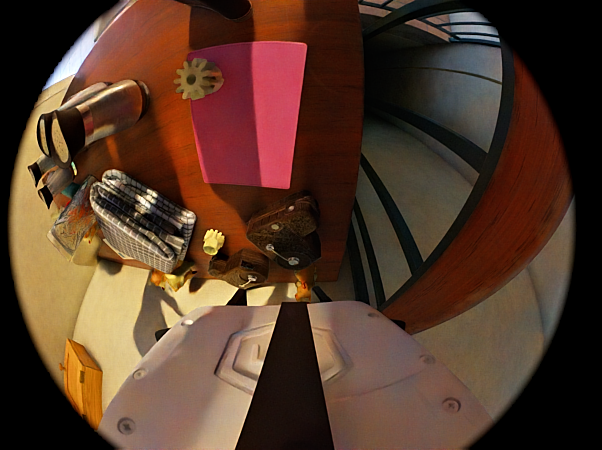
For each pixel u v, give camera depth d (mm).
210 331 51
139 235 155
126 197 155
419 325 90
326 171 167
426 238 401
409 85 849
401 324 79
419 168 676
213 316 64
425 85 672
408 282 128
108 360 187
